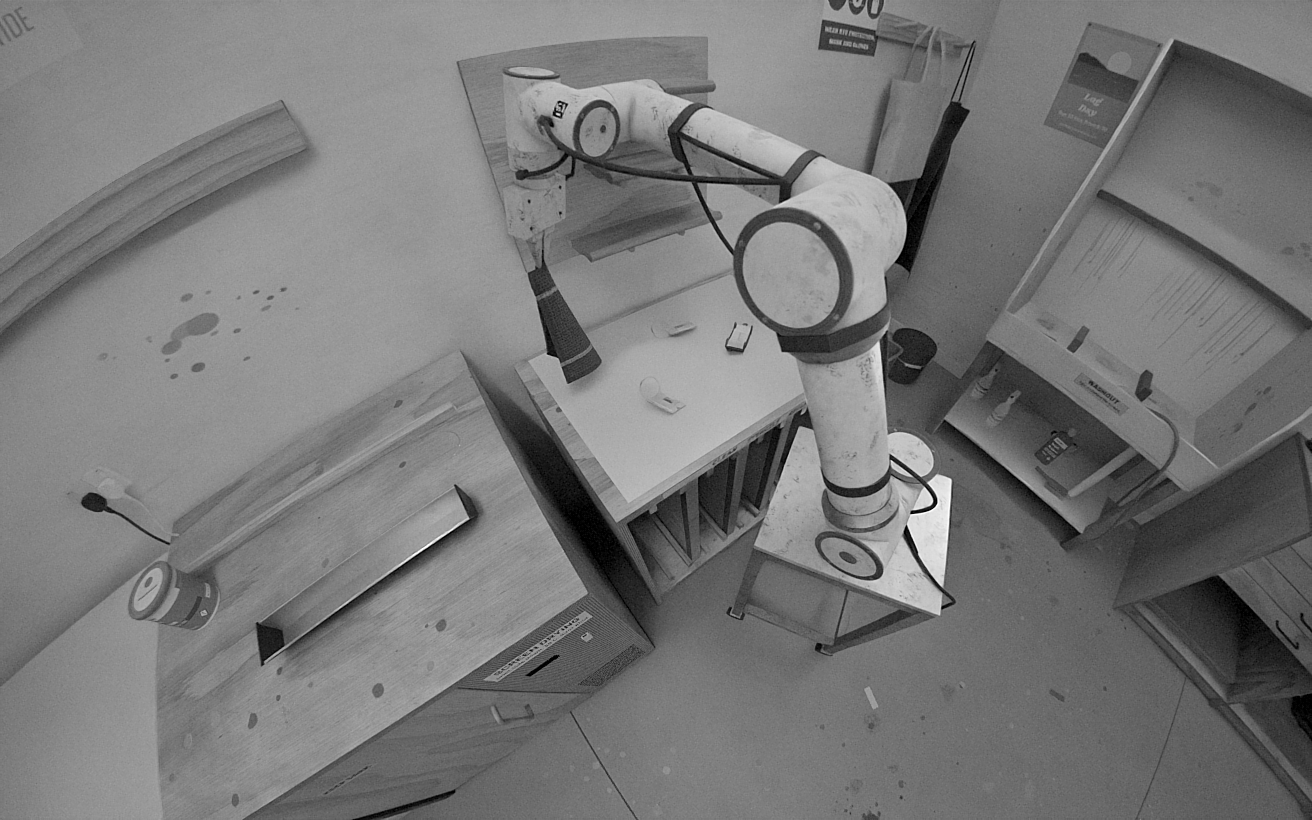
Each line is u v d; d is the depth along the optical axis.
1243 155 0.646
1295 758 0.773
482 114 0.531
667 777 1.083
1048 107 1.083
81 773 0.261
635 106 0.412
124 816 0.255
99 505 0.394
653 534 1.453
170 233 0.329
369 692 0.419
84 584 0.423
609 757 1.112
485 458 0.648
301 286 0.527
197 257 0.377
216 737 0.344
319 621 0.423
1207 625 1.137
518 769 1.070
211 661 0.404
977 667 1.260
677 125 0.395
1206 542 1.045
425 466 0.636
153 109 0.226
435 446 0.663
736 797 1.051
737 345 0.971
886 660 1.293
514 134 0.426
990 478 1.756
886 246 0.301
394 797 0.645
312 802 0.410
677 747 1.137
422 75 0.440
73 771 0.256
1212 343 1.003
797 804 1.035
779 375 0.930
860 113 1.057
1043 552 1.521
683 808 1.030
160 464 0.480
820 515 0.760
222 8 0.211
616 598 1.055
